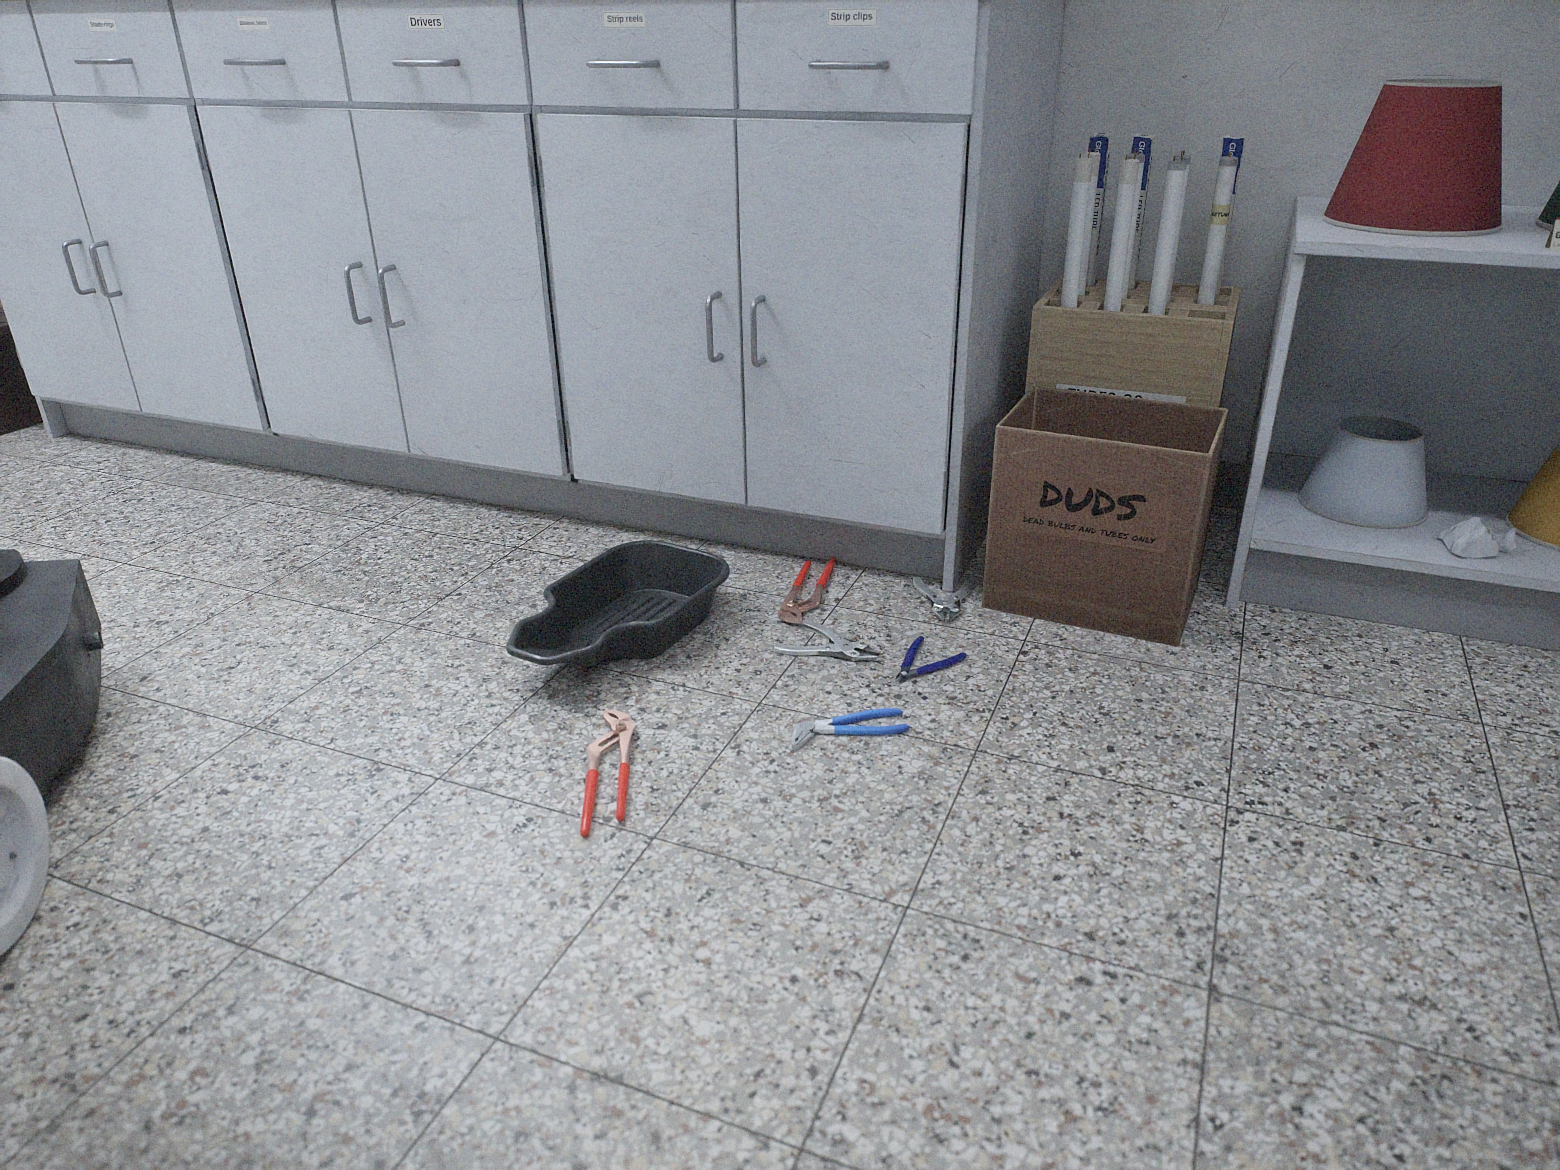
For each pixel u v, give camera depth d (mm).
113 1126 935
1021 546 1670
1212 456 1506
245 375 2161
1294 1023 1020
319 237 1949
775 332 1694
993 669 1579
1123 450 1542
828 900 1168
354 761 1395
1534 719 1456
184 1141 922
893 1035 1012
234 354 2149
